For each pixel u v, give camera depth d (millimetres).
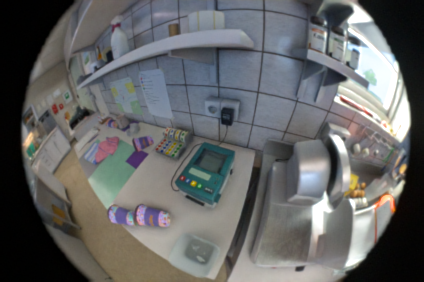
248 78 376
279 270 158
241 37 113
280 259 159
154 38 359
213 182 328
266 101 405
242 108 463
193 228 313
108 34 358
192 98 515
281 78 330
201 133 645
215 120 552
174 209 364
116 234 696
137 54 168
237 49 321
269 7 184
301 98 340
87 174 413
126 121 752
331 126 312
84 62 610
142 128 746
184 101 542
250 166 508
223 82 419
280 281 117
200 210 367
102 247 463
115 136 687
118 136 686
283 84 340
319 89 280
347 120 283
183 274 516
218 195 322
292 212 267
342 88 347
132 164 511
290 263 138
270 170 427
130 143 631
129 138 667
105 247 486
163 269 525
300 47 235
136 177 457
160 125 742
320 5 73
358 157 323
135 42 386
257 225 311
